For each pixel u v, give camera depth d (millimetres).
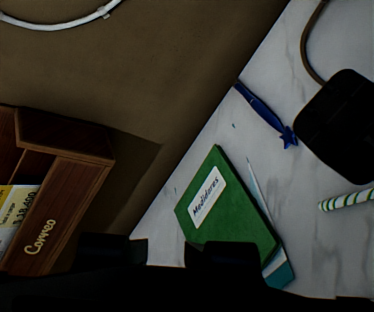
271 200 598
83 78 685
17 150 720
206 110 757
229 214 636
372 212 483
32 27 621
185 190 732
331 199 516
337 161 262
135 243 256
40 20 627
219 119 723
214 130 727
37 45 645
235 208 630
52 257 755
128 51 675
